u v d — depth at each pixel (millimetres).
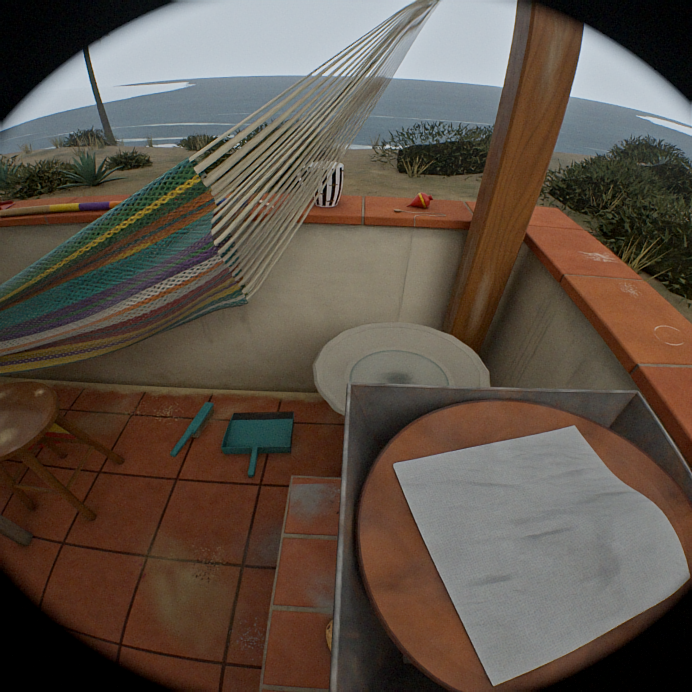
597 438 403
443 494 347
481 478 362
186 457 1327
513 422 422
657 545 276
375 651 281
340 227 1048
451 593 276
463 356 935
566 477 362
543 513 328
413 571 292
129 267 909
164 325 988
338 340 958
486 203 846
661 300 706
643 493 348
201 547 1071
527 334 977
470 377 884
